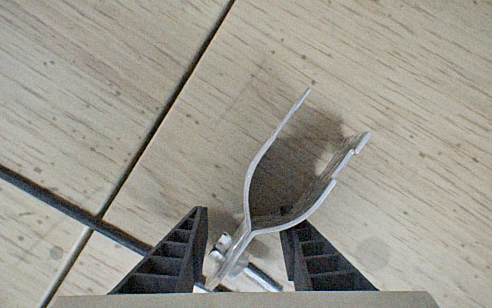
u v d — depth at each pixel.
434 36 0.168
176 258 0.118
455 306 0.166
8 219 0.162
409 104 0.167
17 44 0.163
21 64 0.163
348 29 0.167
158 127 0.174
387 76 0.167
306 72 0.166
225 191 0.164
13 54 0.163
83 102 0.163
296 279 0.125
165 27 0.165
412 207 0.166
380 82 0.167
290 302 0.074
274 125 0.165
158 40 0.165
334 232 0.165
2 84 0.163
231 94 0.165
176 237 0.138
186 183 0.164
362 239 0.165
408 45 0.167
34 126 0.163
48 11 0.164
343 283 0.112
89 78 0.164
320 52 0.166
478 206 0.167
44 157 0.162
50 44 0.163
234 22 0.166
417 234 0.166
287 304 0.074
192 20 0.165
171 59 0.165
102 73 0.164
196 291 0.163
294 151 0.165
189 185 0.164
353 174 0.166
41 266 0.162
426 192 0.166
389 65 0.167
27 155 0.162
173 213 0.163
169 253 0.129
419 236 0.166
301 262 0.116
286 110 0.165
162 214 0.163
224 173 0.164
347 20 0.167
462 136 0.167
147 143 0.172
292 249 0.128
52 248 0.162
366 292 0.078
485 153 0.167
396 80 0.167
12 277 0.161
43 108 0.163
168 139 0.164
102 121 0.163
